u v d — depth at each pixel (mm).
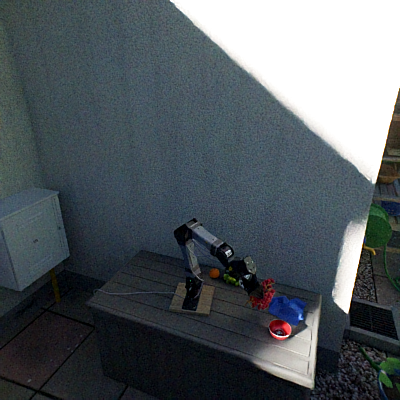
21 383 1906
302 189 1576
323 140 1454
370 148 1393
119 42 1666
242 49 1445
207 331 1483
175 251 2054
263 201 1681
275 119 1501
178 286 1745
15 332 2227
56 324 2274
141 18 1574
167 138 1766
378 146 1378
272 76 1438
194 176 1789
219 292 1723
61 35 1787
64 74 1877
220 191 1760
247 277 1401
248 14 1385
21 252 1930
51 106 2006
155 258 2019
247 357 1360
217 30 1457
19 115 2045
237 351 1386
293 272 1771
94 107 1881
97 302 1667
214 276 1810
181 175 1820
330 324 1802
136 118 1796
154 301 1666
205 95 1590
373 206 2546
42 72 1934
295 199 1609
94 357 2021
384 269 2810
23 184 2138
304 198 1589
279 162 1570
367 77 1303
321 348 1892
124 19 1610
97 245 2326
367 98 1329
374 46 1260
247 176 1663
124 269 1920
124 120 1833
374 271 2785
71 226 2359
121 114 1826
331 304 1753
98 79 1799
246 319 1547
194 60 1548
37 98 2026
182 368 1577
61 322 2289
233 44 1452
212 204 1812
